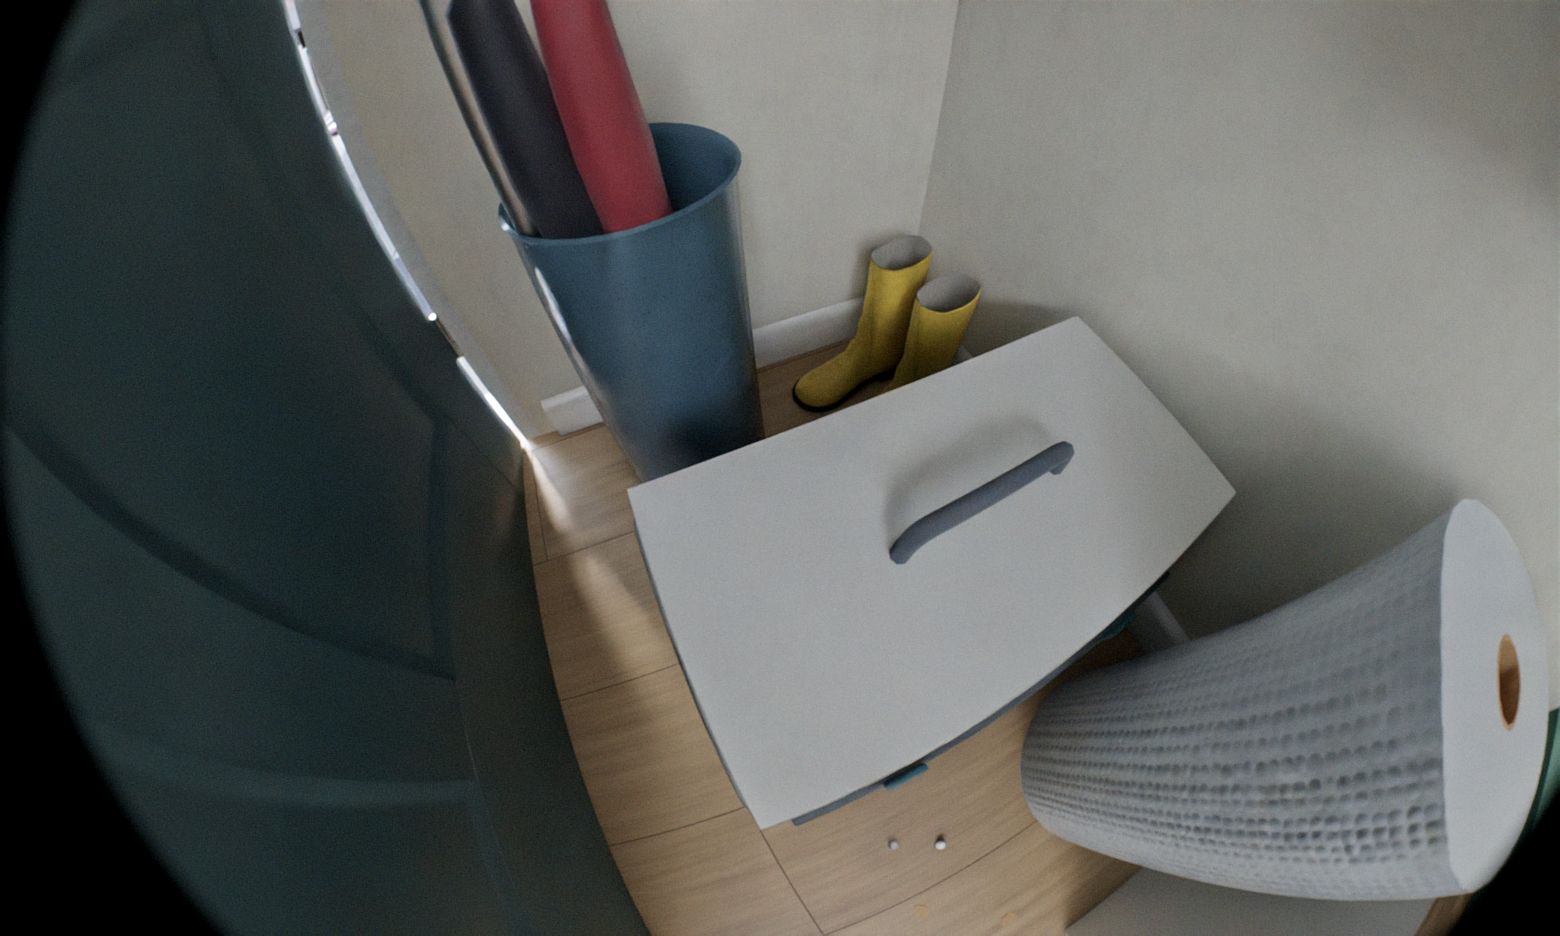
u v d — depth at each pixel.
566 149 0.233
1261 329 0.307
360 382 0.291
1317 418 0.270
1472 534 0.096
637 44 0.377
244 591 0.110
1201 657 0.265
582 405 0.665
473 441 0.493
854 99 0.532
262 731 0.074
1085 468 0.358
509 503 0.542
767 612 0.280
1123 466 0.359
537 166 0.224
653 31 0.375
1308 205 0.236
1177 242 0.362
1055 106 0.429
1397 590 0.115
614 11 0.343
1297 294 0.267
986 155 0.553
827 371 0.748
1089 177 0.428
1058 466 0.342
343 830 0.082
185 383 0.100
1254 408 0.329
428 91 0.300
